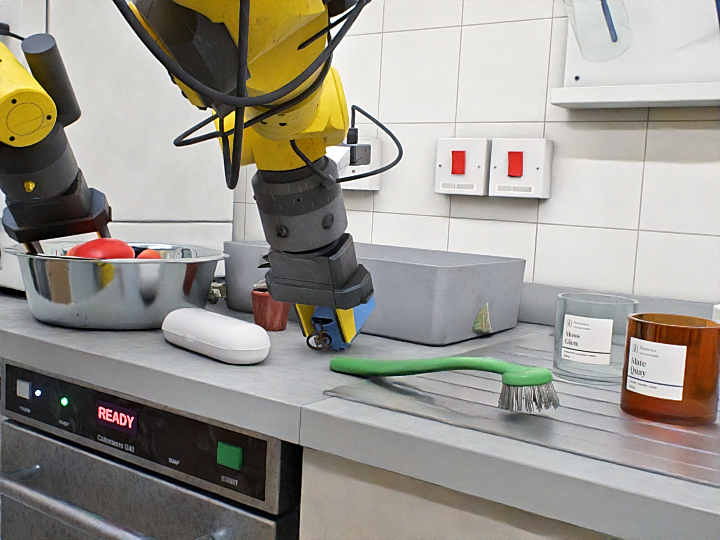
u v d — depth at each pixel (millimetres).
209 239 1421
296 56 514
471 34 1245
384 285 1001
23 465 992
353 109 898
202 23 432
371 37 1353
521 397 661
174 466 826
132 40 1245
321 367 828
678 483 535
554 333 1120
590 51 1124
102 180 1226
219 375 770
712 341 797
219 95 380
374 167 1340
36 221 931
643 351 671
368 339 1000
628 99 1049
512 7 1203
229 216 1455
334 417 657
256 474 759
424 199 1310
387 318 1004
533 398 681
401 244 1340
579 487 538
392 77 1333
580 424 650
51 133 851
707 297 1064
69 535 943
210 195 1412
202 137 583
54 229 943
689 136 1067
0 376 1069
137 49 1255
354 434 646
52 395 946
